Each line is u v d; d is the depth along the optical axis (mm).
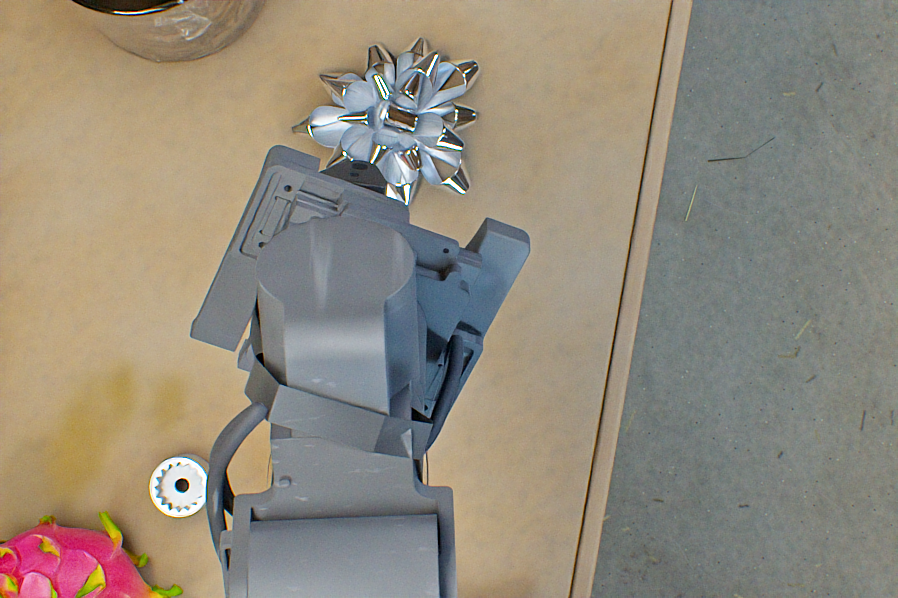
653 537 2277
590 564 1377
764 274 2284
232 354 1379
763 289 2284
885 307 2284
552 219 1382
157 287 1380
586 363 1381
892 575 2278
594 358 1381
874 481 2280
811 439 2280
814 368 2282
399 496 839
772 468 2280
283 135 1382
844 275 2284
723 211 2285
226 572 834
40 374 1378
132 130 1382
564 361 1381
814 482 2279
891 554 2278
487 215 1382
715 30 2289
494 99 1384
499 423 1379
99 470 1377
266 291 817
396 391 839
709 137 2287
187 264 1380
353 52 1384
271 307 818
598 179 1383
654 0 1386
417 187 1382
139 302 1380
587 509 1379
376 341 801
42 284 1379
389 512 844
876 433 2281
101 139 1382
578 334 1381
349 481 834
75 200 1381
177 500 1351
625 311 1381
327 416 809
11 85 1382
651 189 1383
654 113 1385
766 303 2283
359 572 800
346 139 1364
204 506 1377
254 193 935
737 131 2287
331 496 838
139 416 1378
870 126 2288
